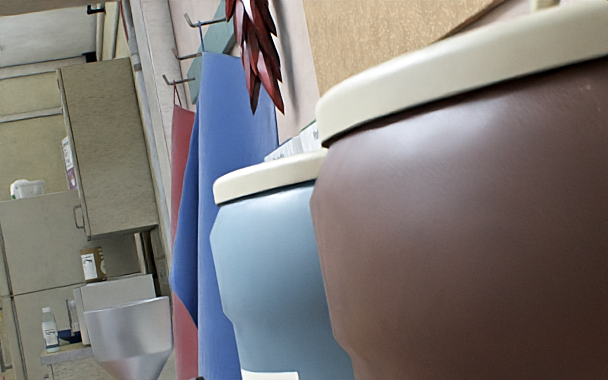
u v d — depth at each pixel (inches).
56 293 209.54
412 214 12.20
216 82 73.94
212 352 74.21
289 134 65.59
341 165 13.70
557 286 11.10
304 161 23.77
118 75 184.11
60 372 180.90
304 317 23.97
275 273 24.17
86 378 181.49
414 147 12.26
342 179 13.48
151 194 184.22
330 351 23.72
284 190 24.24
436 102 12.29
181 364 97.91
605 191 10.79
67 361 181.13
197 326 78.35
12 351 207.93
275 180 24.27
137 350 59.66
